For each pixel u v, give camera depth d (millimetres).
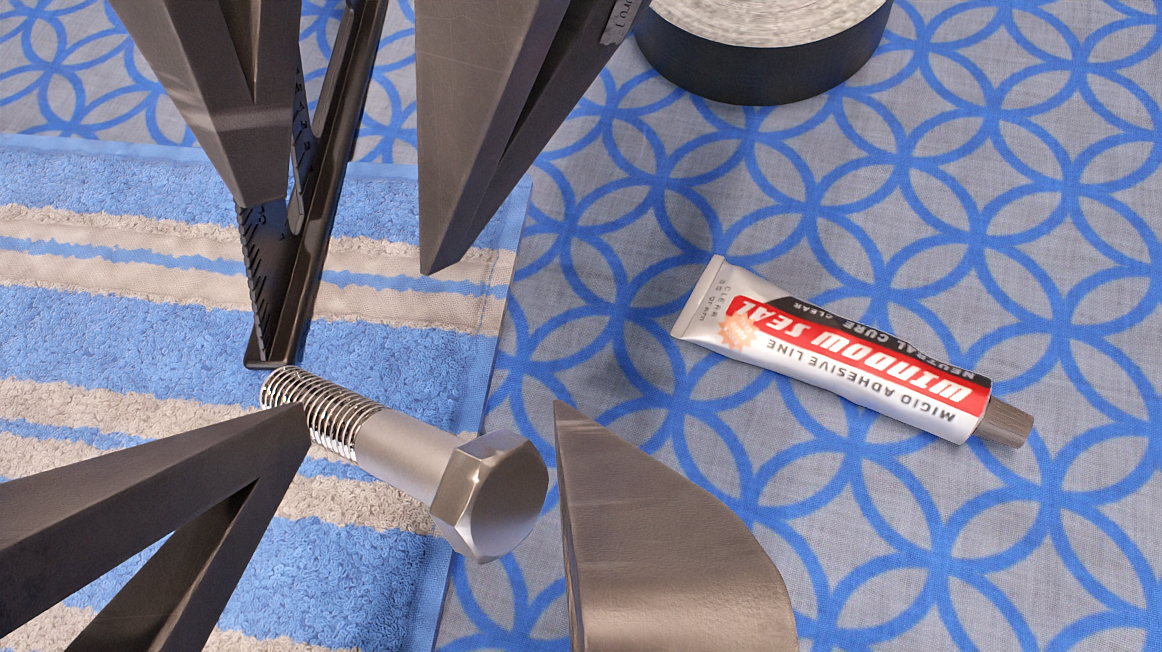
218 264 304
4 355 296
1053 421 250
